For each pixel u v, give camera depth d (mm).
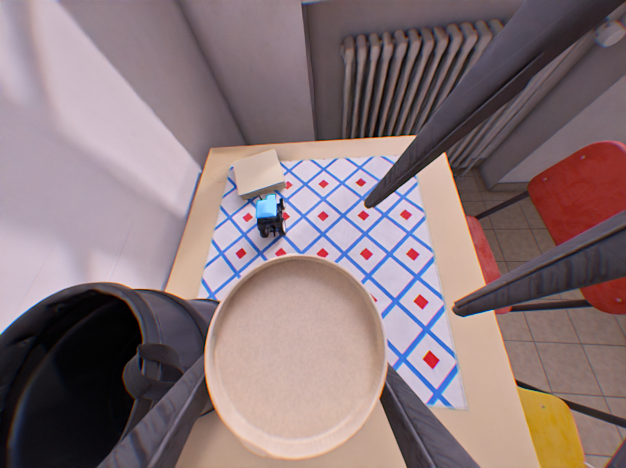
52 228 304
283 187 539
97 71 363
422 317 380
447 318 374
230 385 66
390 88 800
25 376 226
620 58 682
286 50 654
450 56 694
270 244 477
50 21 301
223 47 653
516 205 1223
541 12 70
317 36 768
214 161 613
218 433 344
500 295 74
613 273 60
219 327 71
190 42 606
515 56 73
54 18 306
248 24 598
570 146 948
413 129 1012
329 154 572
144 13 456
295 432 63
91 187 354
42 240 293
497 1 664
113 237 390
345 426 62
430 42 664
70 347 261
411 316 383
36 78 287
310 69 798
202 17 588
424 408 58
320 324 74
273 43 638
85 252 345
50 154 302
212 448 337
